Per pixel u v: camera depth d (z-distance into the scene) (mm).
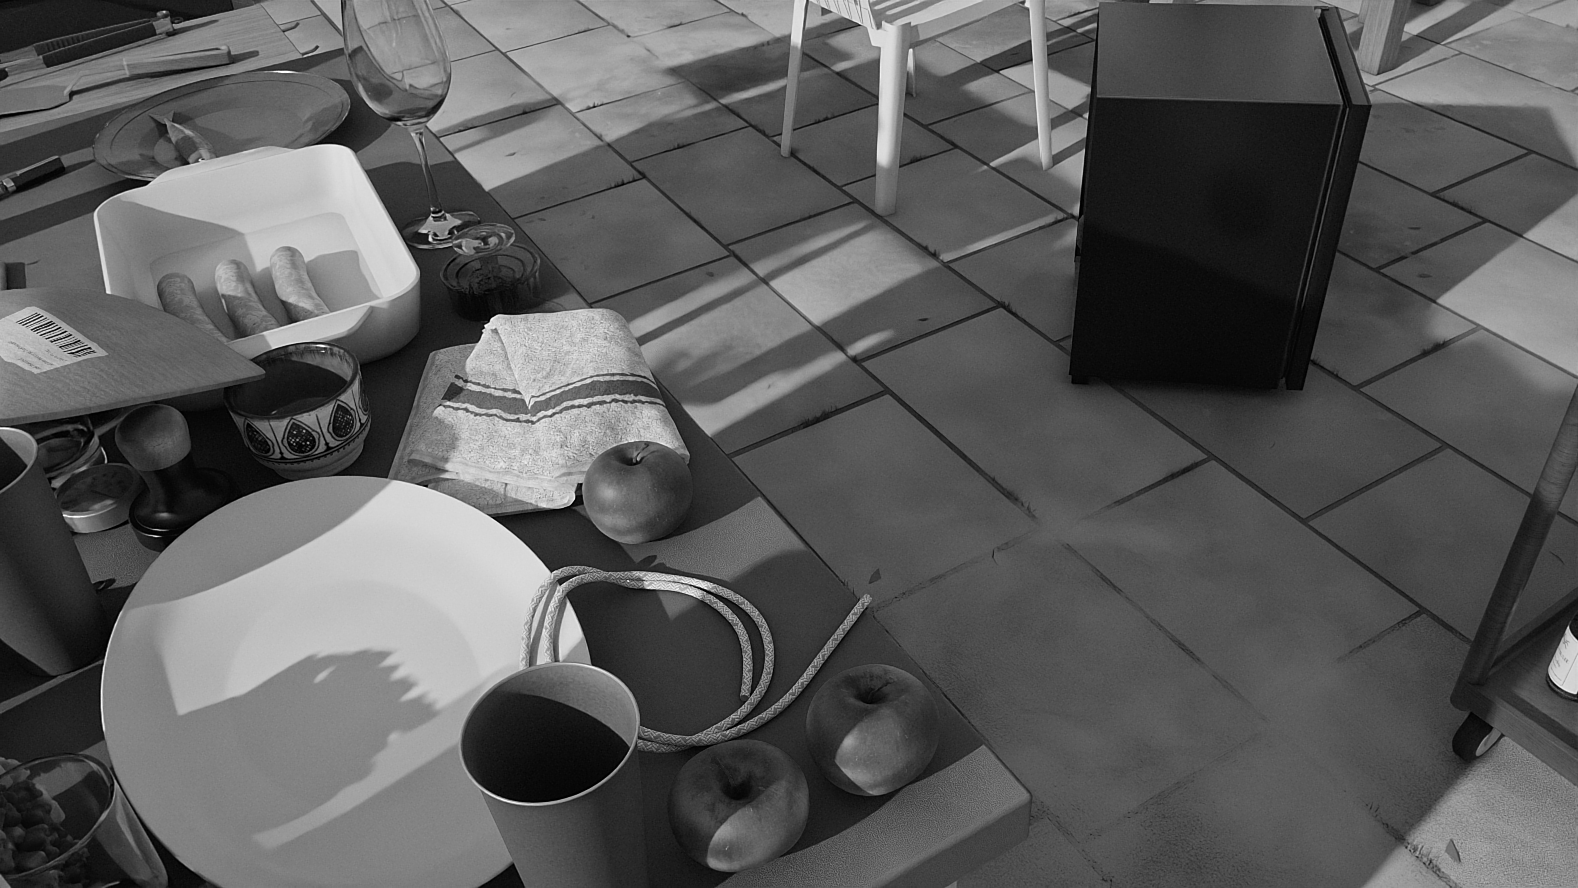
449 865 637
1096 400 2394
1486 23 3620
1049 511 2167
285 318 1055
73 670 773
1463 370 2406
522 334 960
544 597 769
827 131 3312
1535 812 1678
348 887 631
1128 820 1700
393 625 781
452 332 1037
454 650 763
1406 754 1757
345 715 729
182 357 870
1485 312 2546
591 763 605
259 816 675
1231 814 1699
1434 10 3709
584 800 524
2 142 1361
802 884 639
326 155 1180
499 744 572
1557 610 1746
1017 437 2323
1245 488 2187
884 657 750
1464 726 1712
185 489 838
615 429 884
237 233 1168
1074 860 1659
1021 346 2538
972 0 2839
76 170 1300
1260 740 1787
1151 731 1809
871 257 2825
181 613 786
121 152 1289
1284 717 1815
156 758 698
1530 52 3459
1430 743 1769
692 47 3781
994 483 2233
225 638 778
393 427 944
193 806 675
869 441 2336
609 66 3706
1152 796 1727
